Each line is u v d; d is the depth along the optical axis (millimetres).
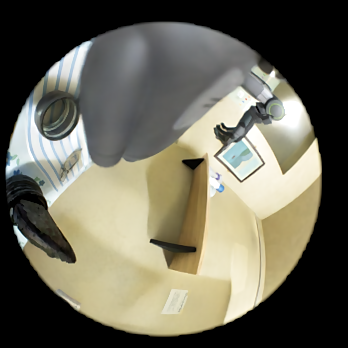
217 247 432
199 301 200
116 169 434
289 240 401
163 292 208
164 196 478
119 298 141
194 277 284
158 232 360
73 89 75
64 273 105
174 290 223
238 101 2417
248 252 516
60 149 131
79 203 272
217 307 171
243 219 747
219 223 551
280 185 644
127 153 60
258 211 983
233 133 266
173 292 215
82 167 242
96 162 50
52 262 100
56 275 80
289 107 700
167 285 232
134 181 446
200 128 710
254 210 1001
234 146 681
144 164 538
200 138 763
